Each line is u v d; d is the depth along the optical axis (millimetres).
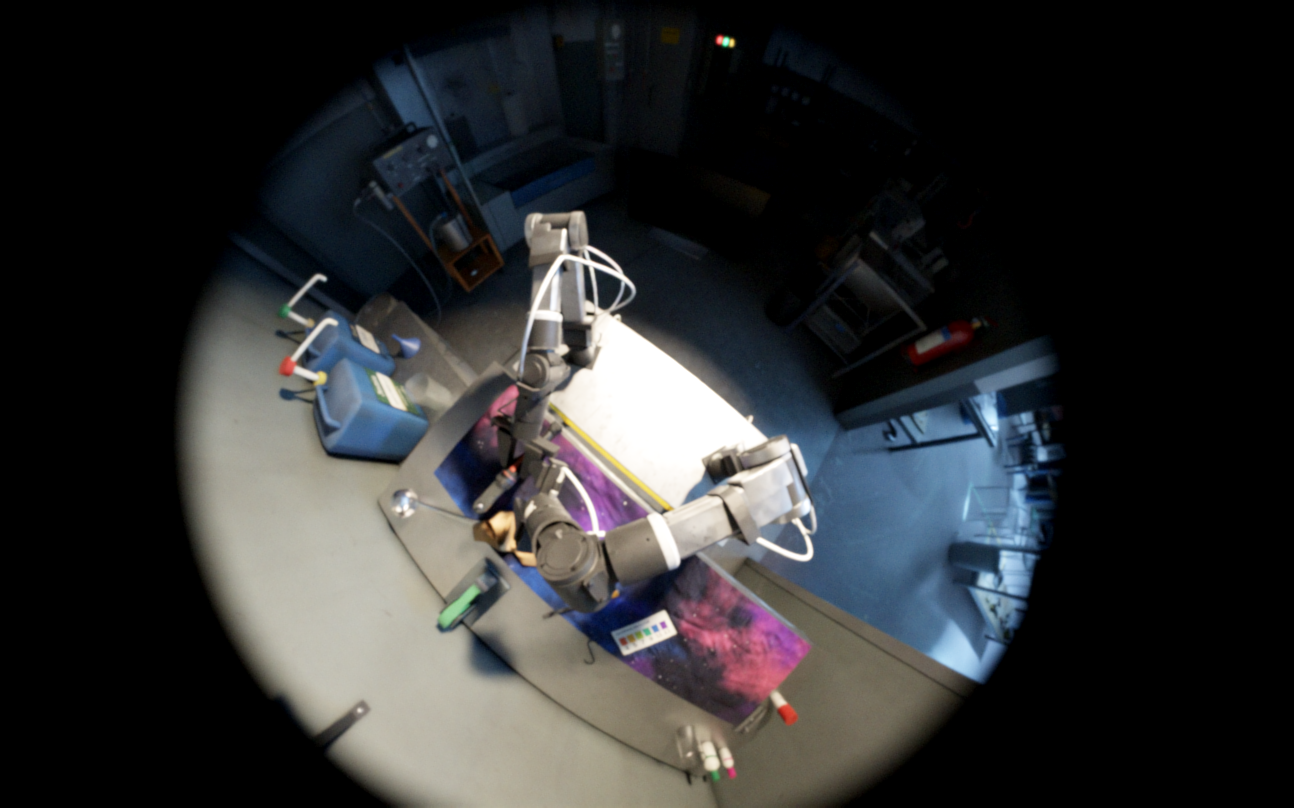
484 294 1752
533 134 1462
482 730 256
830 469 1437
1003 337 380
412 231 1631
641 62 1044
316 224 885
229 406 220
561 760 277
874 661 341
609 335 730
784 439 236
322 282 993
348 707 137
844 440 1486
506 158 1522
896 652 308
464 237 1303
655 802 240
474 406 609
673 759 367
